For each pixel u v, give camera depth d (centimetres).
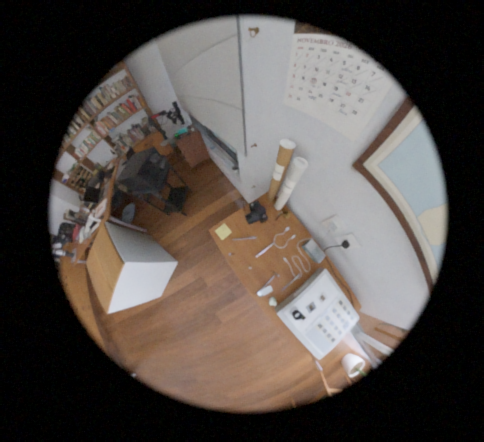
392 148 11.1
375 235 25.3
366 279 34.6
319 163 33.8
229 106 49.0
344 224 36.5
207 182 172.2
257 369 65.6
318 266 52.6
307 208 55.0
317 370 54.2
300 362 65.5
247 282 51.6
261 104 35.7
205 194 163.1
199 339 84.4
